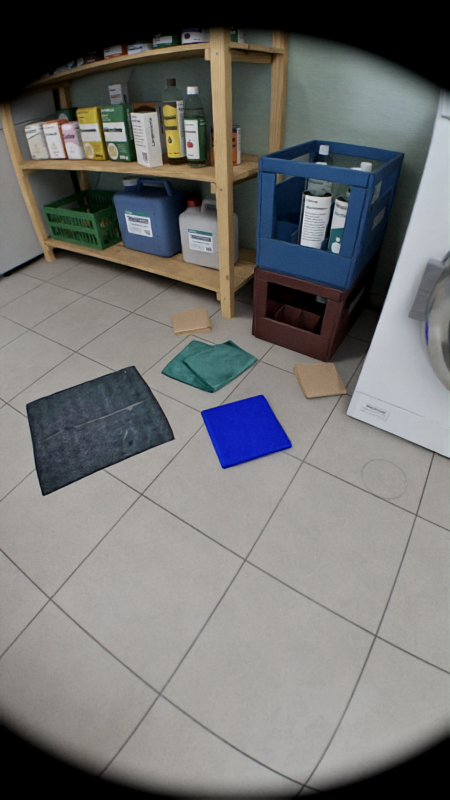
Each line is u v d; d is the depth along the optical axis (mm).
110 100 1316
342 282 922
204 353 1178
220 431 934
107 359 1180
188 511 802
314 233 894
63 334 1288
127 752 493
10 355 1212
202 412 984
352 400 926
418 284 634
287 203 1030
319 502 812
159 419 993
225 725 528
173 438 946
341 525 773
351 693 555
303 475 862
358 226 801
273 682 573
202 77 1083
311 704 547
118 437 950
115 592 682
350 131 990
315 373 1084
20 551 735
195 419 992
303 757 489
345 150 996
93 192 1686
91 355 1197
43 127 1241
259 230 947
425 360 730
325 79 912
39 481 857
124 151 1137
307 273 960
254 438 915
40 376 1129
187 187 1447
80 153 1254
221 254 1146
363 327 1286
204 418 969
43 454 915
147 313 1370
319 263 921
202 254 1331
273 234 1029
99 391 1073
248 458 879
